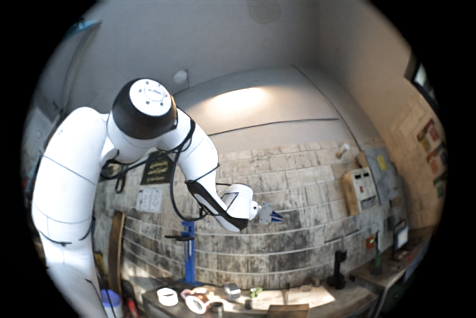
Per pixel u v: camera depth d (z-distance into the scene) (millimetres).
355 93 878
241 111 1266
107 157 123
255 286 525
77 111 54
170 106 149
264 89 1378
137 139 129
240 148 1044
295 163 833
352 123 832
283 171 834
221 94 1565
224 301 372
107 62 898
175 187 1024
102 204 1366
